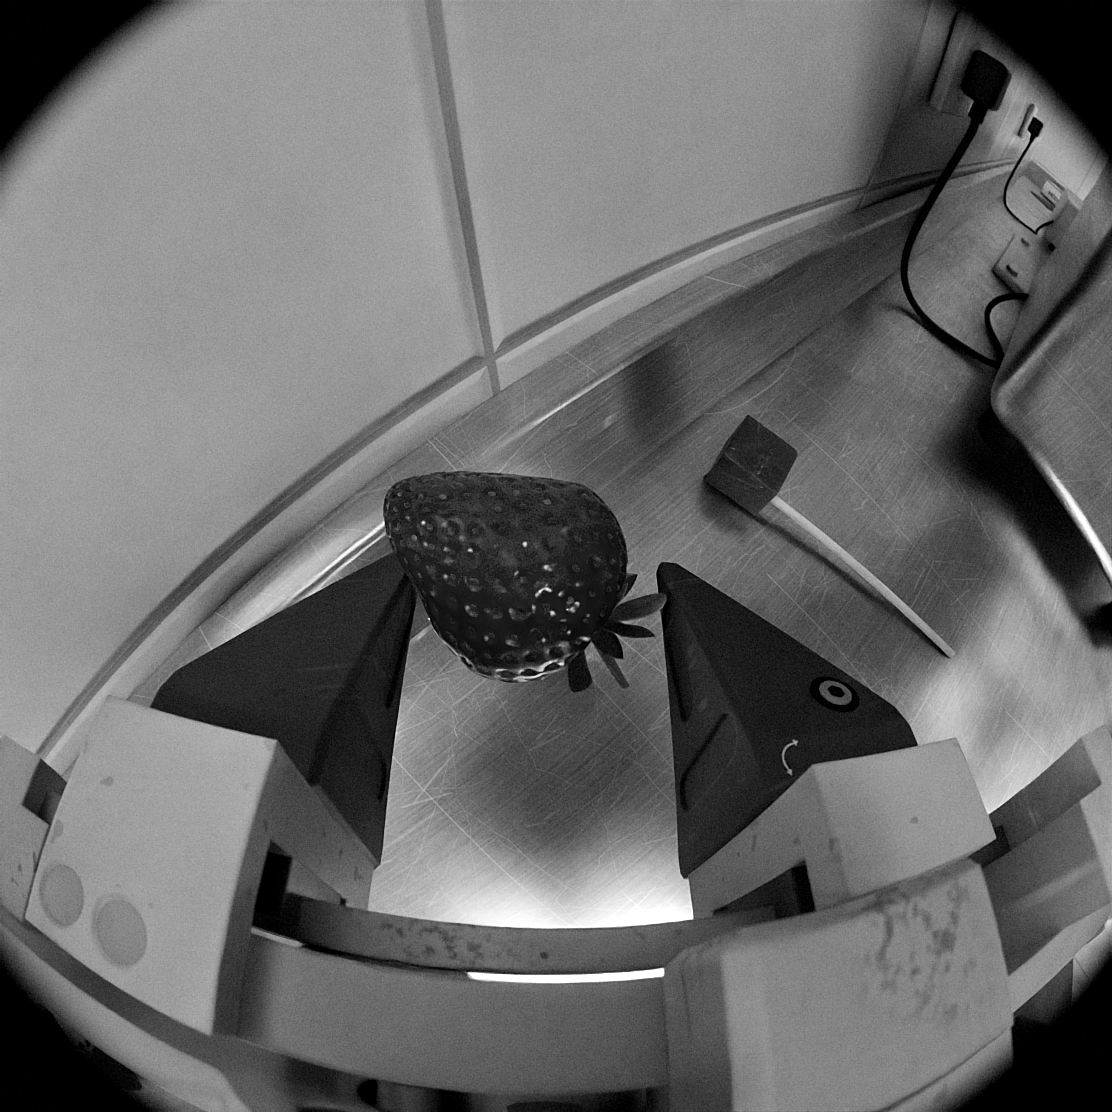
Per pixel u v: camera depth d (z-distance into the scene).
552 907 0.151
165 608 0.099
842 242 0.169
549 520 0.072
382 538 0.120
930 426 0.224
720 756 0.062
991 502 0.206
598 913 0.149
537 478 0.081
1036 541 0.197
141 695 0.102
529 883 0.154
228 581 0.112
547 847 0.159
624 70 0.066
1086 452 0.141
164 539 0.086
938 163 0.203
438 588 0.073
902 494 0.208
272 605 0.111
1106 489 0.136
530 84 0.061
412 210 0.073
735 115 0.092
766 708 0.057
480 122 0.064
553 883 0.154
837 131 0.119
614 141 0.084
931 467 0.214
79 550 0.067
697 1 0.052
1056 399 0.146
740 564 0.197
